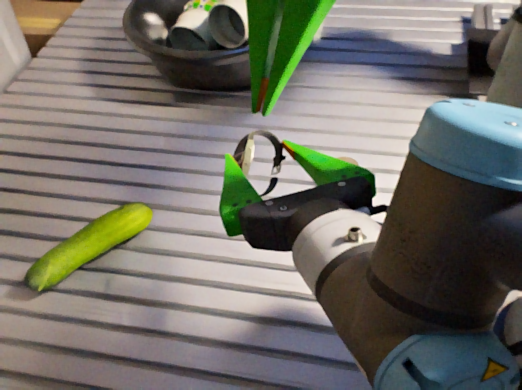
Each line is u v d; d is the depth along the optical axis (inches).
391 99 31.61
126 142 30.91
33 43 57.27
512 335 19.12
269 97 18.27
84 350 22.40
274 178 20.06
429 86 32.13
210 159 29.43
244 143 19.37
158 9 35.16
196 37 33.92
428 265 8.61
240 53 29.38
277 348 21.72
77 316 23.46
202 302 23.41
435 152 8.12
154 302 23.87
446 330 9.00
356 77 33.30
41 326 23.27
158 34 34.65
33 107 33.97
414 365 9.26
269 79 18.04
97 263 25.28
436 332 9.03
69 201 28.12
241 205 15.38
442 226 8.27
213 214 27.21
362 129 30.08
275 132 30.50
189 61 29.61
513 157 7.51
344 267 11.29
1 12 47.69
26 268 25.42
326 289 11.47
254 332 22.26
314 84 33.18
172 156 29.83
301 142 29.77
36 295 24.36
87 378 21.53
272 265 24.63
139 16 33.52
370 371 9.75
